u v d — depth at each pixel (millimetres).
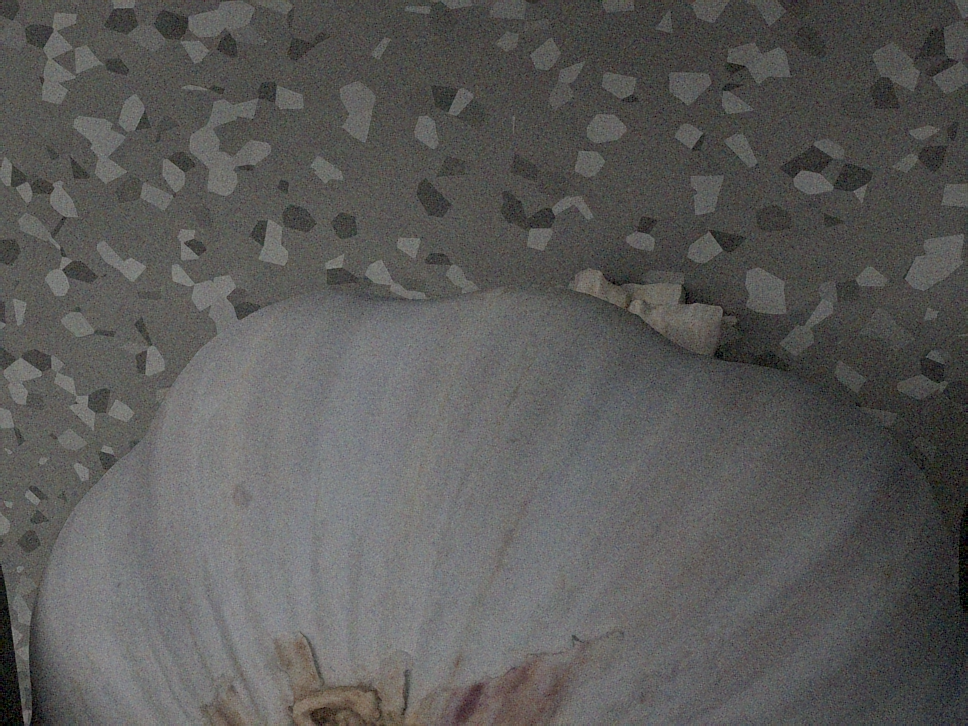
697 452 103
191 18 166
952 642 105
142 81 171
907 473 105
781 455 102
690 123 156
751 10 150
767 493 101
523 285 119
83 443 192
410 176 167
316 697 105
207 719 110
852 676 98
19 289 186
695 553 99
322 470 109
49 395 191
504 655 102
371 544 106
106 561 119
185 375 121
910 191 153
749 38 151
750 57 152
